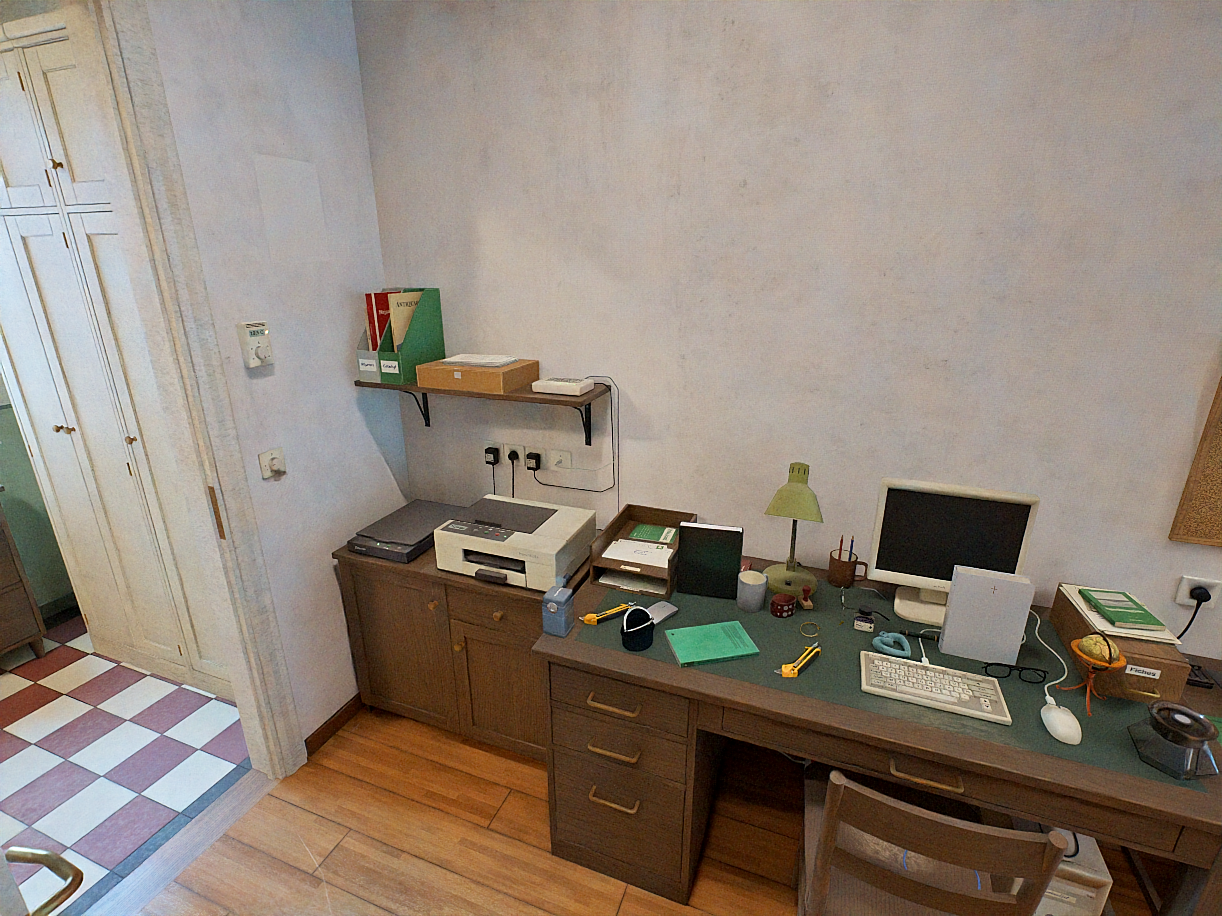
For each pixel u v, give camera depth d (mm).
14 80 1754
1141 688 1308
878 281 1612
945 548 1583
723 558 1682
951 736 1226
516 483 2253
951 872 1247
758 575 1683
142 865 1718
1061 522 1627
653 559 1788
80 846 1774
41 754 2103
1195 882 1125
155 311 1512
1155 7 1268
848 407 1737
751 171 1644
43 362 2128
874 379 1689
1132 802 1080
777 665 1439
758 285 1726
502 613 1860
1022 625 1395
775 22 1521
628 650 1494
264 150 1691
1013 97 1396
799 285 1687
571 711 1546
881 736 1226
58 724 2239
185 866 1715
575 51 1715
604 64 1698
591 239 1864
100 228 1811
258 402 1762
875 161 1533
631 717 1479
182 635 2339
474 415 2229
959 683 1345
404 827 1833
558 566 1773
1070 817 1155
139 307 1547
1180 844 1095
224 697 2365
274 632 1887
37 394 2215
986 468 1654
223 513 1695
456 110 1898
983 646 1443
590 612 1655
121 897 1632
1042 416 1568
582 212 1849
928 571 1617
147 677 2490
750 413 1848
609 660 1457
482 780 1998
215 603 1829
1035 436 1588
